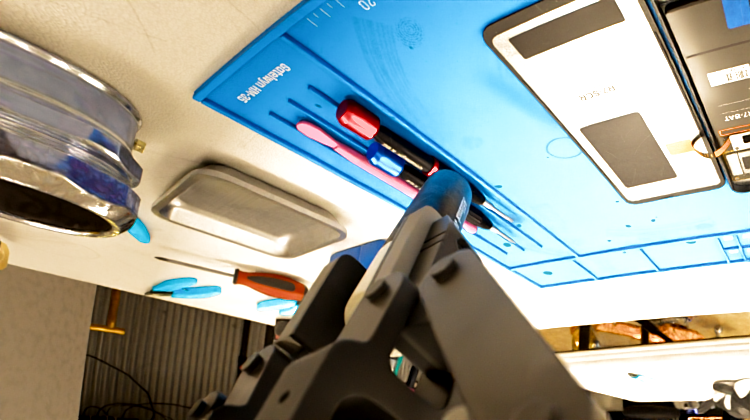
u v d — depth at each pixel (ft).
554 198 1.023
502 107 0.723
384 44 0.573
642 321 4.349
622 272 1.469
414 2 0.509
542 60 0.616
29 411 1.971
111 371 5.440
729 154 0.823
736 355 2.848
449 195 0.511
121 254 1.214
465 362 0.180
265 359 0.292
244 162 0.830
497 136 0.800
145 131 0.700
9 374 1.846
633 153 0.843
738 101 0.673
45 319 2.026
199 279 1.474
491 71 0.641
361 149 0.816
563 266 1.428
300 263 1.385
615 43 0.585
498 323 0.188
